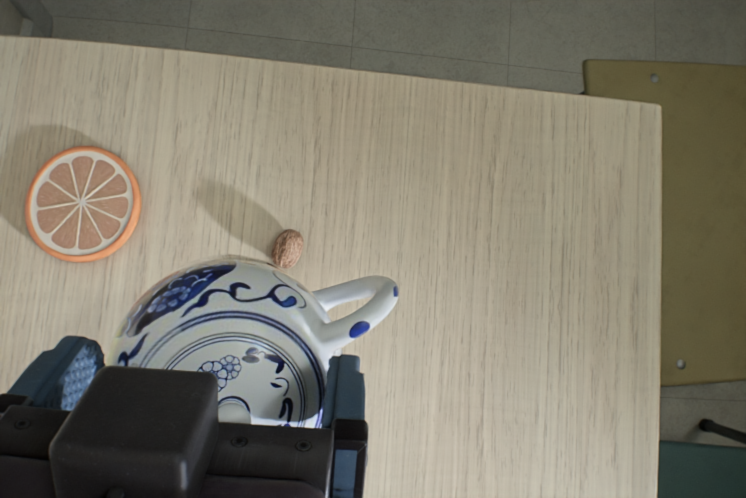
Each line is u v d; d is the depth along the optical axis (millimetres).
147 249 467
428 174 497
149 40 1242
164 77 485
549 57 1327
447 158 500
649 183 516
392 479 464
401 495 464
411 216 491
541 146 510
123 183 464
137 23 1243
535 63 1322
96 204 460
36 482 165
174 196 474
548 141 511
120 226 460
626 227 509
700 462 781
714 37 1377
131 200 463
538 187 505
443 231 492
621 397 490
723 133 842
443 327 483
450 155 501
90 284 459
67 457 149
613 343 495
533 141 510
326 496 183
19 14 1104
